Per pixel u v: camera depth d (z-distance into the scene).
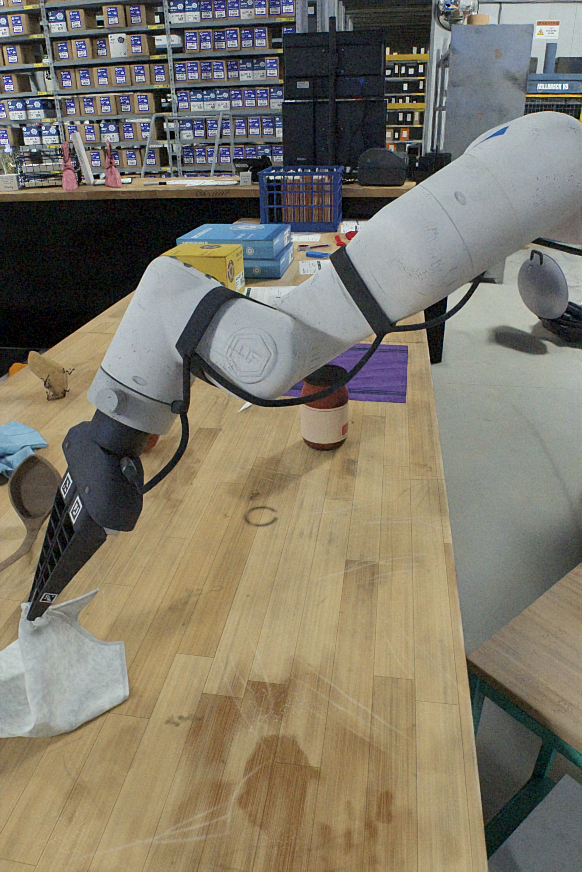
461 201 0.427
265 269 2.023
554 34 6.295
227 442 1.030
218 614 0.676
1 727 0.526
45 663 0.544
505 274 5.330
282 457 0.982
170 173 5.689
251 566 0.747
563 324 3.724
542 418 2.835
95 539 0.502
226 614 0.676
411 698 0.572
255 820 0.472
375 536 0.794
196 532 0.810
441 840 0.454
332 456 0.981
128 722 0.554
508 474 2.407
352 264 0.512
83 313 3.692
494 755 1.350
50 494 0.835
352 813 0.476
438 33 6.472
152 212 3.336
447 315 0.552
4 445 0.989
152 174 5.726
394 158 3.049
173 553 0.772
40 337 3.818
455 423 2.808
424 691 0.578
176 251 1.770
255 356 0.438
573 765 1.319
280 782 0.500
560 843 0.944
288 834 0.462
